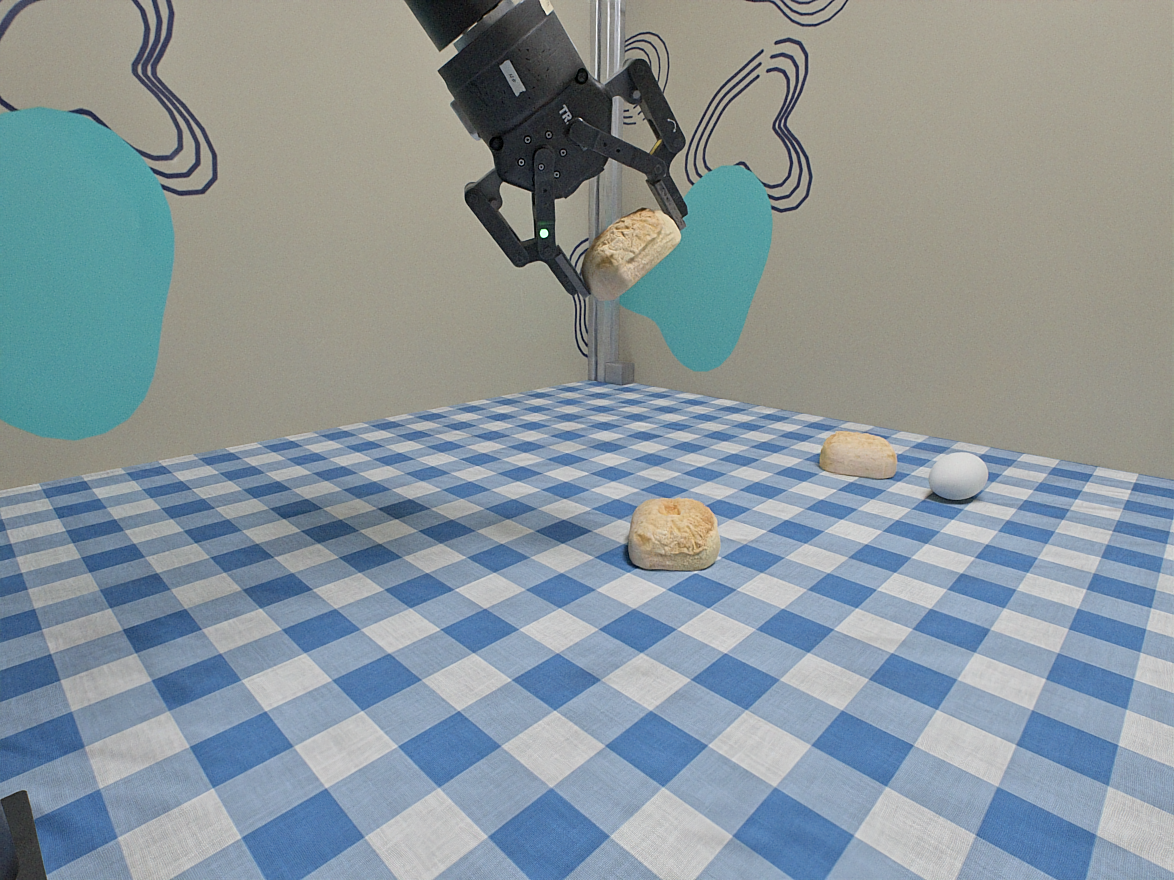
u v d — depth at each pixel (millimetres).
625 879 232
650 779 277
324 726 307
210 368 716
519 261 425
